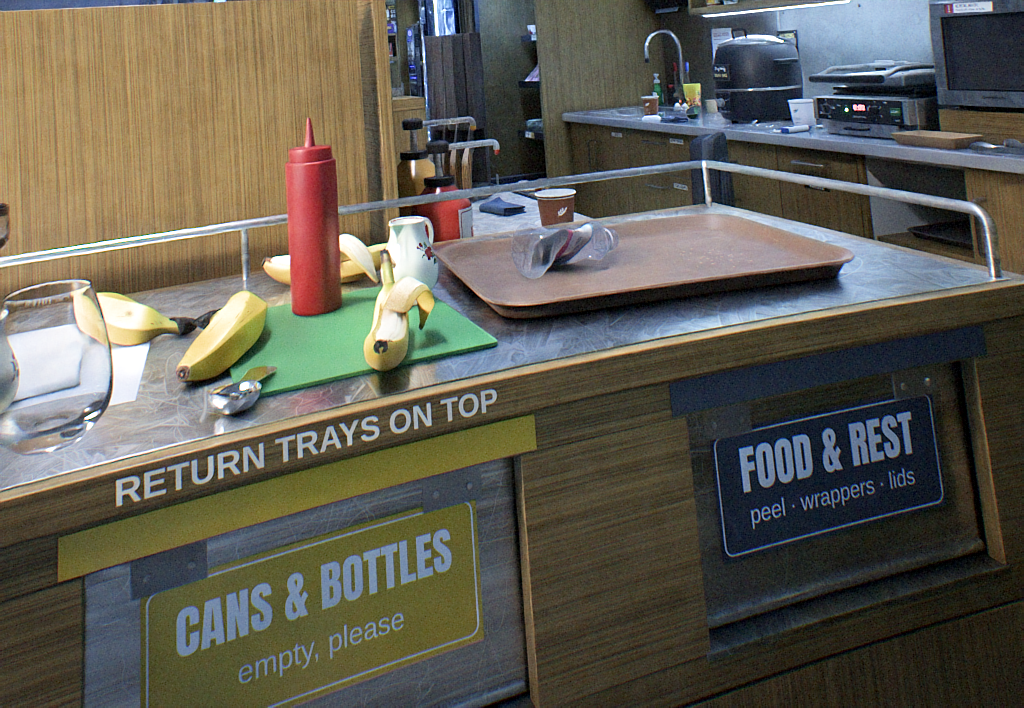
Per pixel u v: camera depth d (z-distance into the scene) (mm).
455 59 2384
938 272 1053
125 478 697
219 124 1287
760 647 878
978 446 991
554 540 815
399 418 768
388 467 768
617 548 835
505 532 825
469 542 813
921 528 975
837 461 947
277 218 1261
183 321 1004
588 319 942
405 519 795
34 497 678
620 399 845
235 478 723
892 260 1112
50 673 683
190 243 1266
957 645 951
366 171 1354
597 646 824
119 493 696
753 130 3387
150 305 1154
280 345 926
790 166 3216
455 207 1431
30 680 679
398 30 7381
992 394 988
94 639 714
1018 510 988
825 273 1038
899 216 2953
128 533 701
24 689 678
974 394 988
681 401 865
